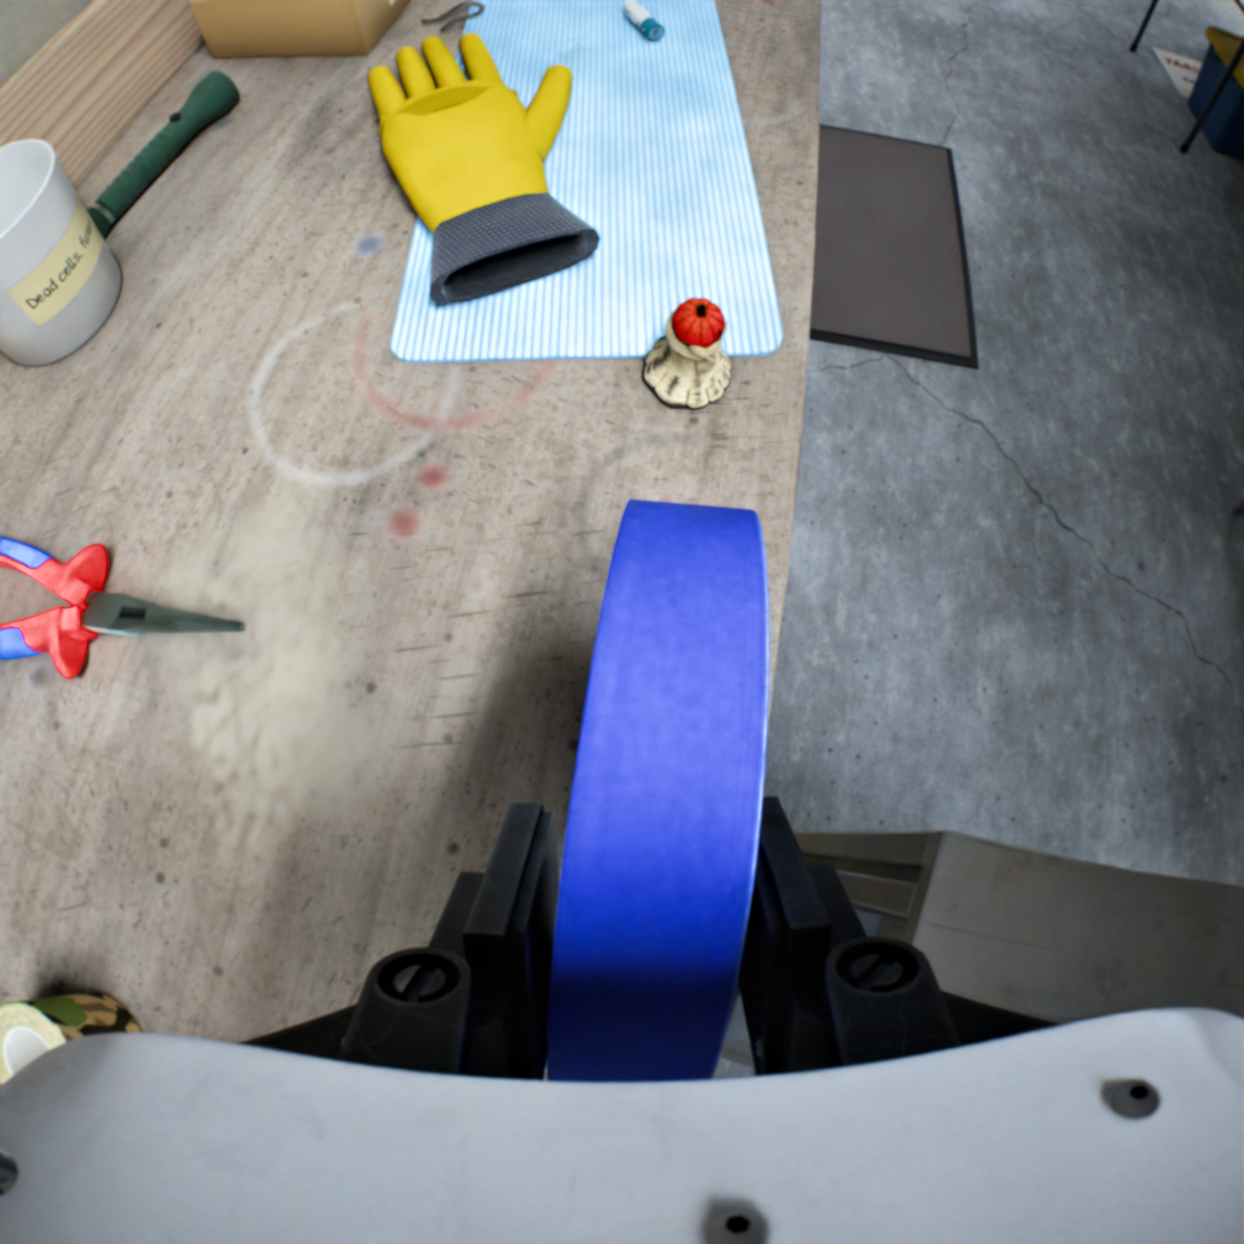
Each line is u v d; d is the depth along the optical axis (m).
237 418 0.363
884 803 1.036
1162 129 1.940
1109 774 1.023
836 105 1.933
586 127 0.471
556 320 0.386
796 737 1.101
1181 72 2.140
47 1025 0.168
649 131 0.468
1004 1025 0.057
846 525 1.289
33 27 0.408
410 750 0.278
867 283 1.568
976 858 0.253
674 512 0.134
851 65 2.046
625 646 0.102
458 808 0.266
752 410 0.358
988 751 1.066
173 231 0.441
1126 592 1.190
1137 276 1.599
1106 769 1.028
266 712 0.284
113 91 0.487
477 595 0.313
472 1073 0.064
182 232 0.440
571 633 0.303
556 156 0.456
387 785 0.270
